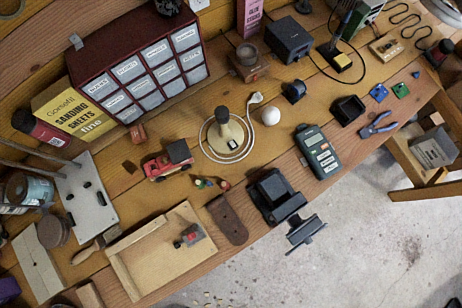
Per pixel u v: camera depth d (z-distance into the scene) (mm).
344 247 1438
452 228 1436
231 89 757
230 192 662
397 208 1502
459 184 887
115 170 682
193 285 1383
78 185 654
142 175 678
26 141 642
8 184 543
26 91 505
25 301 550
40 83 520
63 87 475
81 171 667
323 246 1445
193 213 630
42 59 469
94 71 473
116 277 591
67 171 667
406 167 1262
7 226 623
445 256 1376
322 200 1533
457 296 1268
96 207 635
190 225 621
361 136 698
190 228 613
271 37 747
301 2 865
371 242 1441
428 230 1444
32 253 584
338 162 649
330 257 1422
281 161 687
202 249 602
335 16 859
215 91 756
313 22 846
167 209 649
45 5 369
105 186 668
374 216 1492
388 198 1525
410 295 1311
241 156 692
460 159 1078
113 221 624
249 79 740
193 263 591
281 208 547
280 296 1357
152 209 649
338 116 714
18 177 552
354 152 693
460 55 807
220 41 816
